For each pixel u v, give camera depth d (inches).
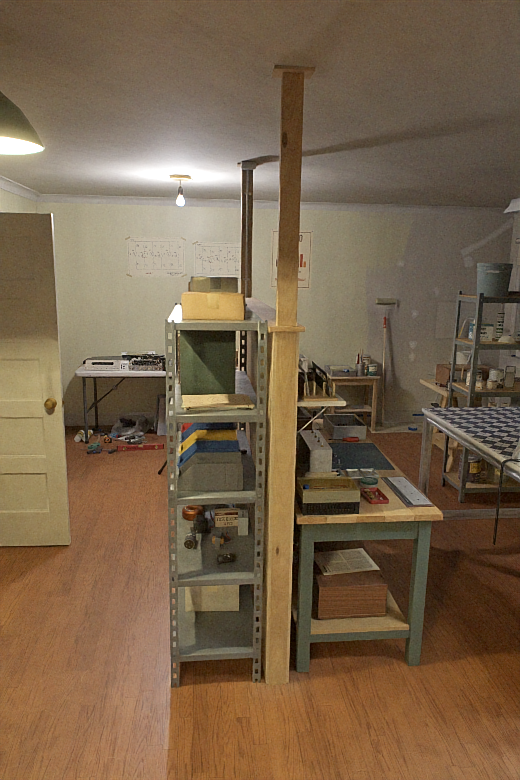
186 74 83.85
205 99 96.36
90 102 99.48
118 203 241.12
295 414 91.03
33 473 143.69
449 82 85.21
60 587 129.68
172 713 93.95
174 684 100.43
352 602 105.86
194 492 95.29
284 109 81.51
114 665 104.89
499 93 90.06
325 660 107.29
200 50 74.34
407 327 265.40
